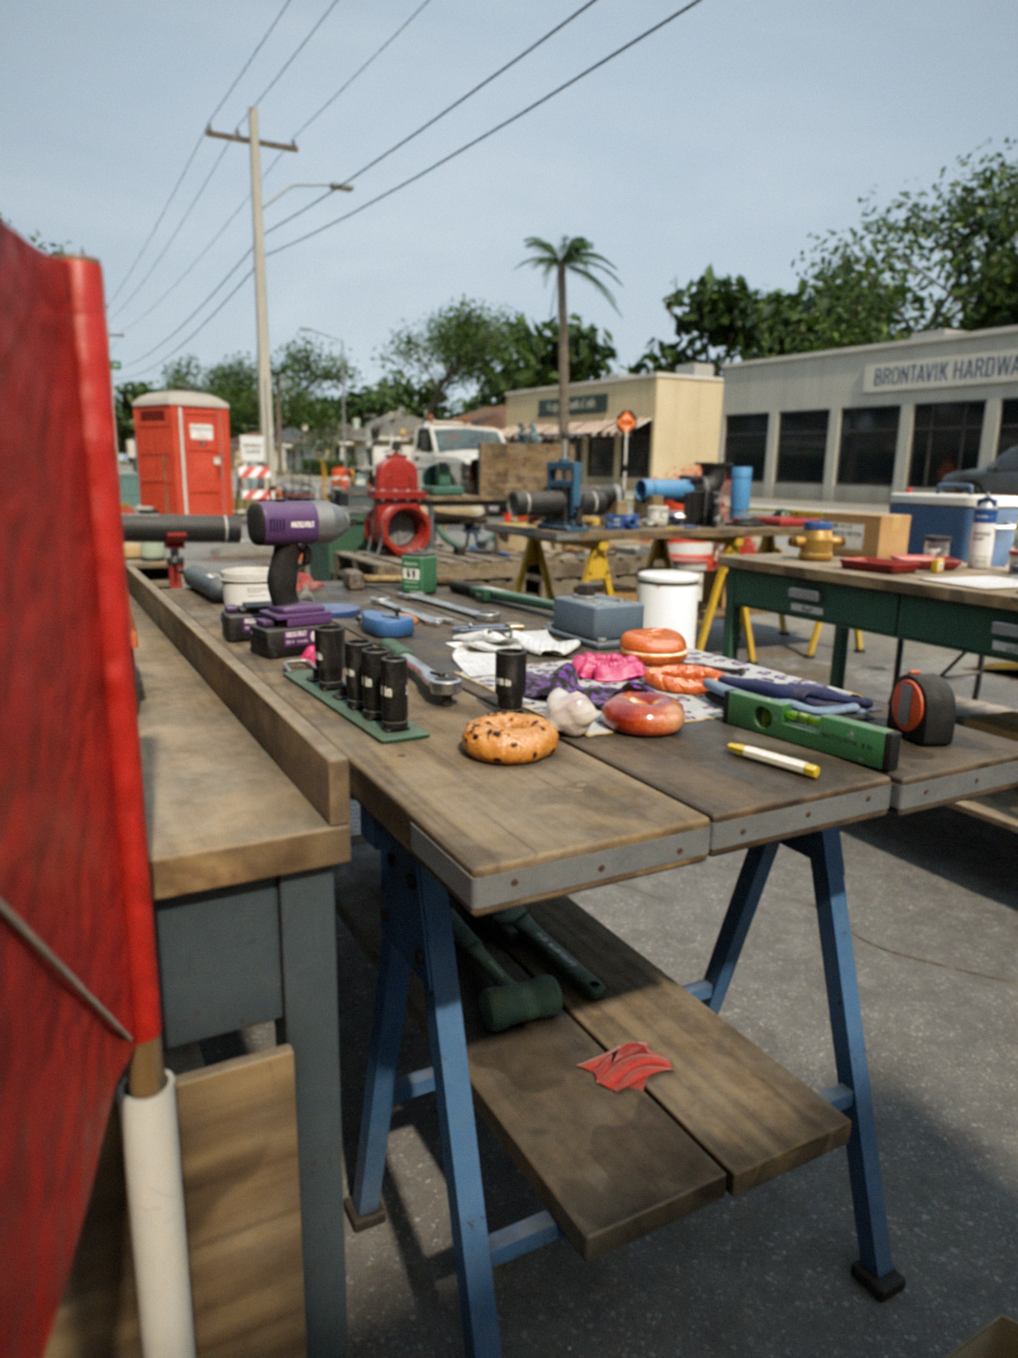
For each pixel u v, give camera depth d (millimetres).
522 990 1320
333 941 667
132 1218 586
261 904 639
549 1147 1091
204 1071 622
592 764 968
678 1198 1022
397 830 862
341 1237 726
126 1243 614
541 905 1692
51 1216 381
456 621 1841
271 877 623
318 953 663
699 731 1099
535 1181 1061
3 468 352
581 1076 1219
